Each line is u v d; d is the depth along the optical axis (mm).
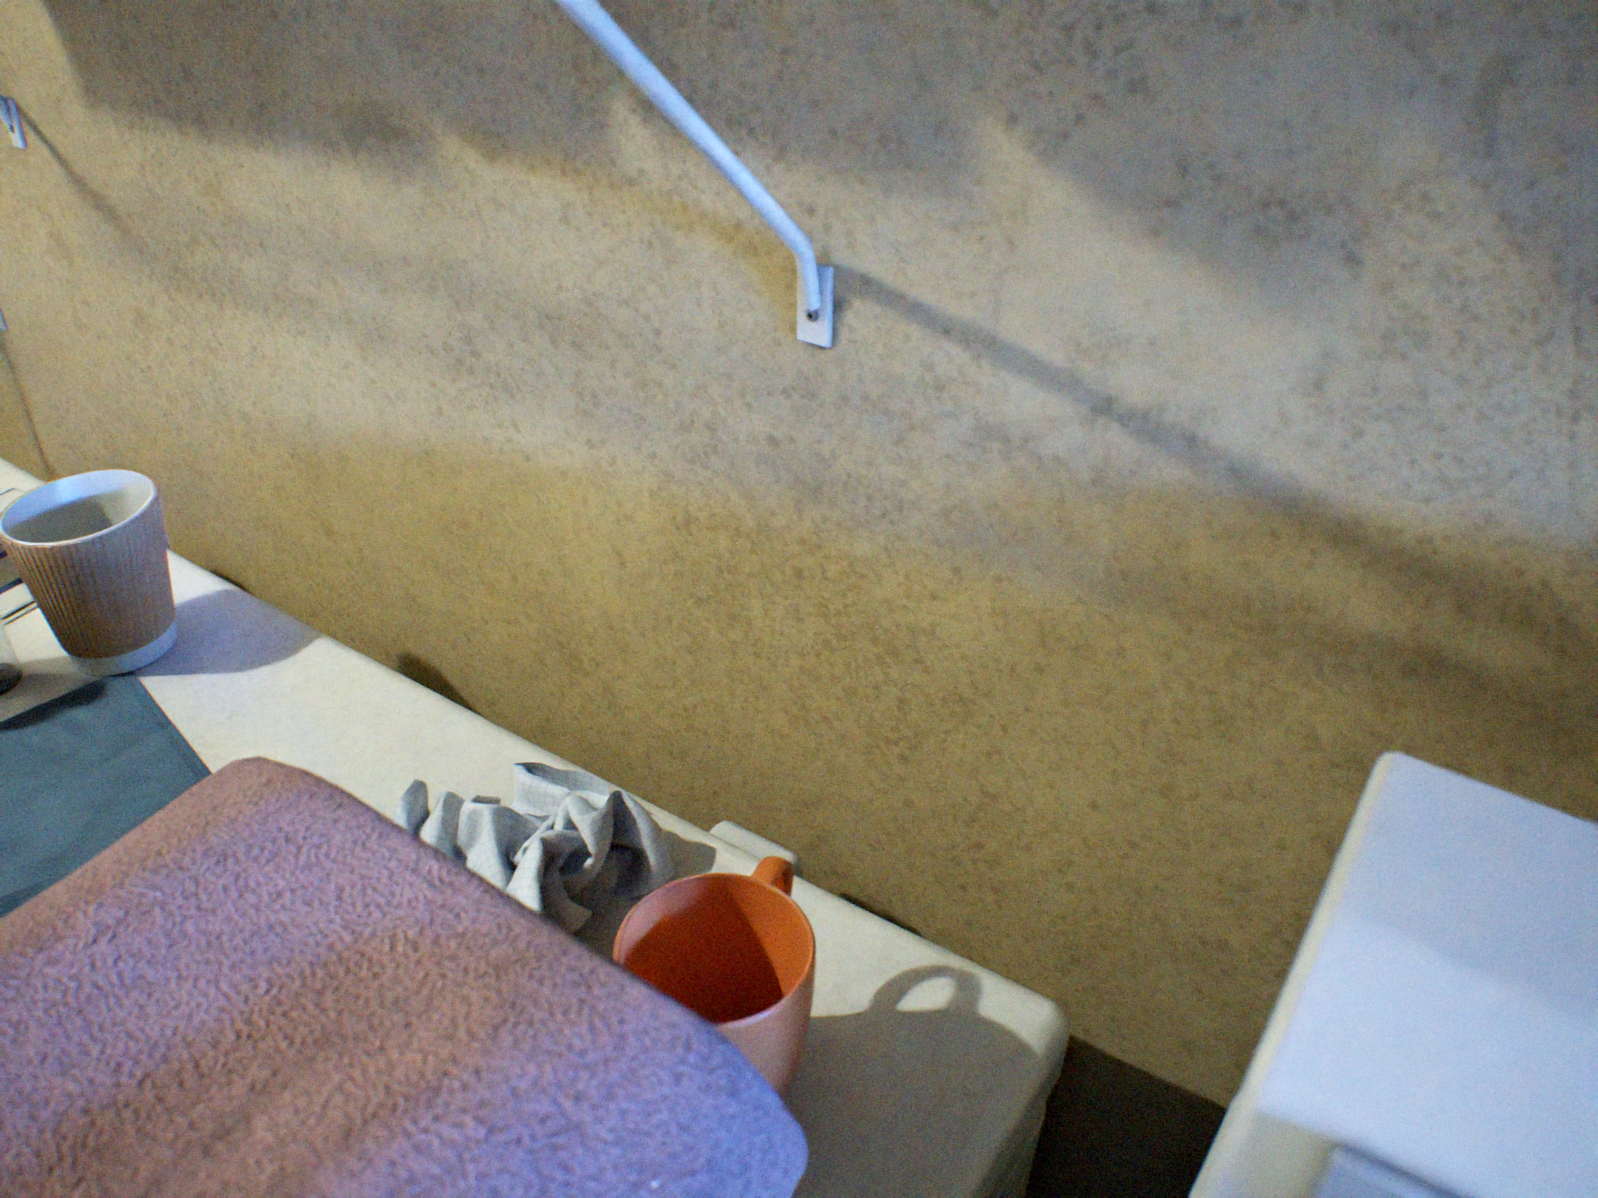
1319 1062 301
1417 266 427
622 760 854
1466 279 419
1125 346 507
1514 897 325
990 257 522
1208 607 543
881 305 564
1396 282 433
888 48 500
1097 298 503
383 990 362
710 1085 337
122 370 1011
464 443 785
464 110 648
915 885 744
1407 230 423
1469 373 434
